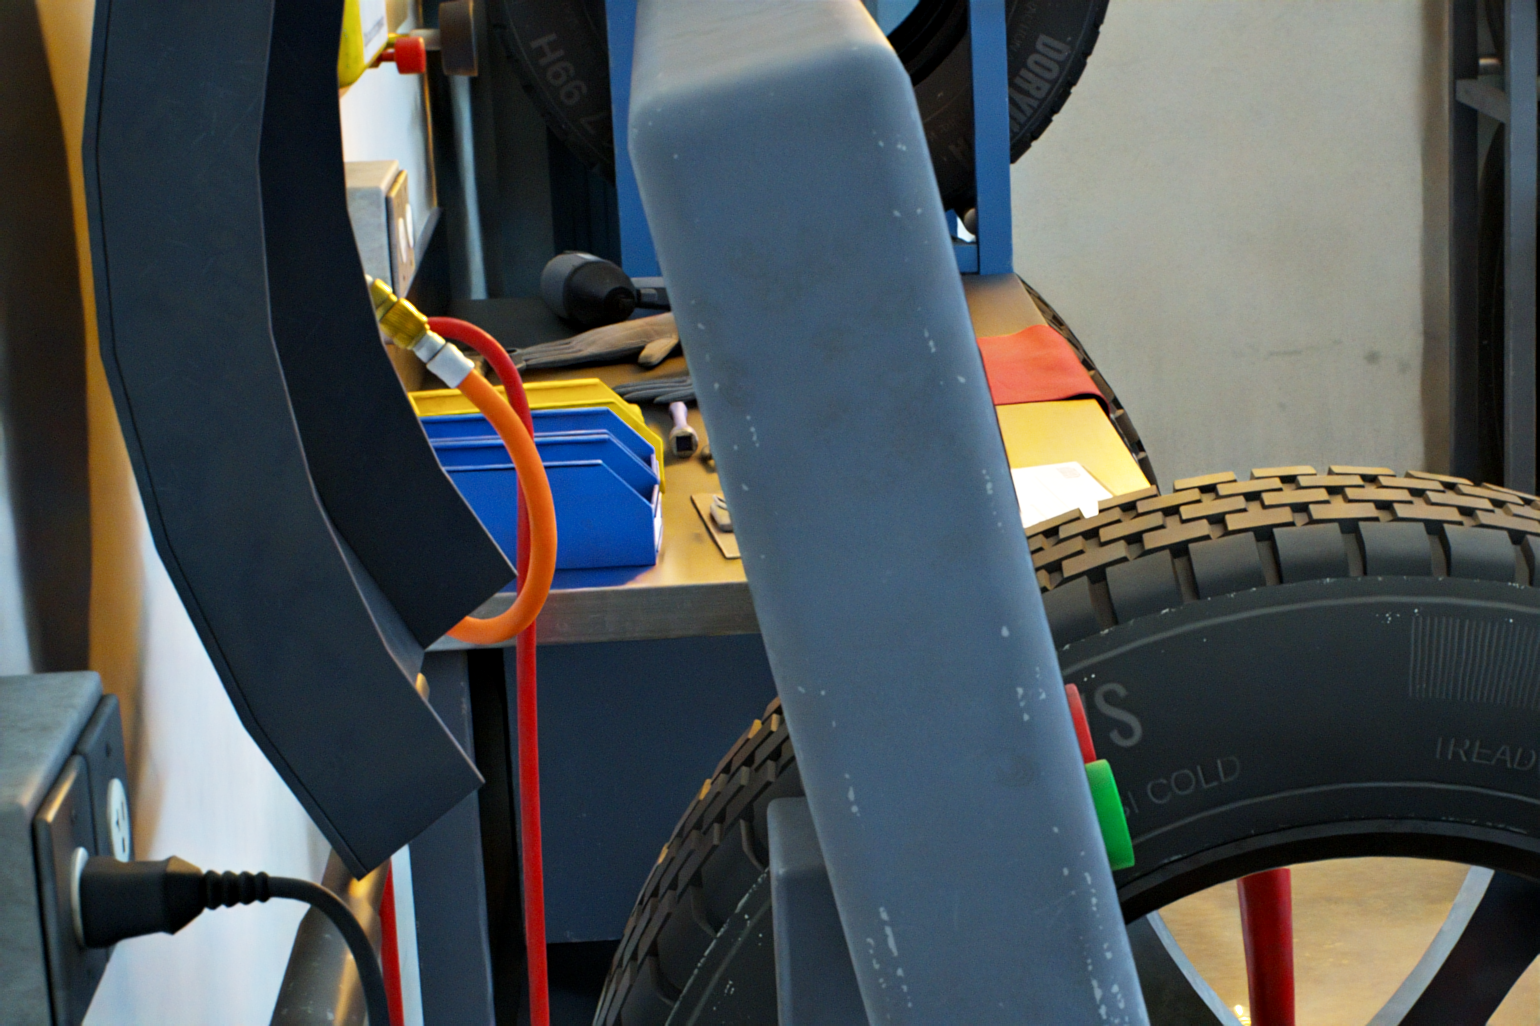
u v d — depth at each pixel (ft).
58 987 4.203
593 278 12.127
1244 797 5.138
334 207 6.233
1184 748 5.095
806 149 2.901
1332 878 15.869
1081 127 19.062
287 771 5.156
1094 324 19.339
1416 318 19.472
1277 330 19.428
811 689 3.020
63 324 5.627
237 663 5.110
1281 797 5.146
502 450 9.099
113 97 4.895
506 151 18.853
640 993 5.247
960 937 3.084
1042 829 3.065
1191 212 19.226
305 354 6.294
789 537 2.982
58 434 5.528
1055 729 3.051
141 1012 5.991
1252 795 5.138
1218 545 5.175
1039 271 19.241
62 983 4.203
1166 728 5.085
